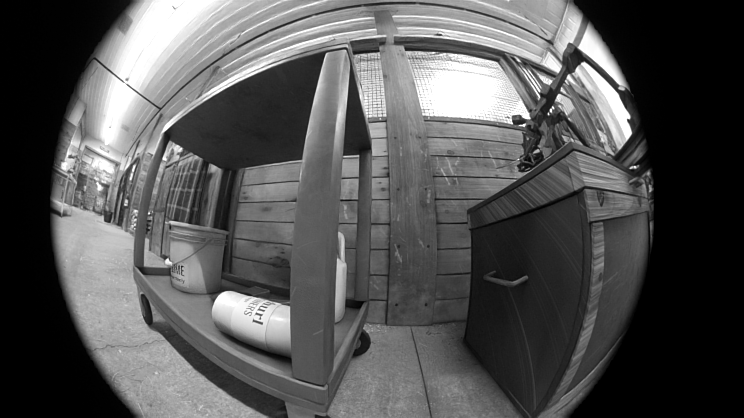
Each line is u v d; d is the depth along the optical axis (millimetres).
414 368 401
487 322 358
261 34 1761
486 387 218
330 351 175
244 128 517
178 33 1076
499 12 931
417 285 796
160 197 1562
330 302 187
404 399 264
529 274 237
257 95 381
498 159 859
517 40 1243
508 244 332
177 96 2607
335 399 274
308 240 189
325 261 182
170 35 1004
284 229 1033
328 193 199
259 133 555
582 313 71
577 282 104
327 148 212
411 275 814
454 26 1570
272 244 1028
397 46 1239
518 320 231
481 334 369
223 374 263
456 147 933
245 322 237
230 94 358
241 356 171
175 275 392
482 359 312
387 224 930
